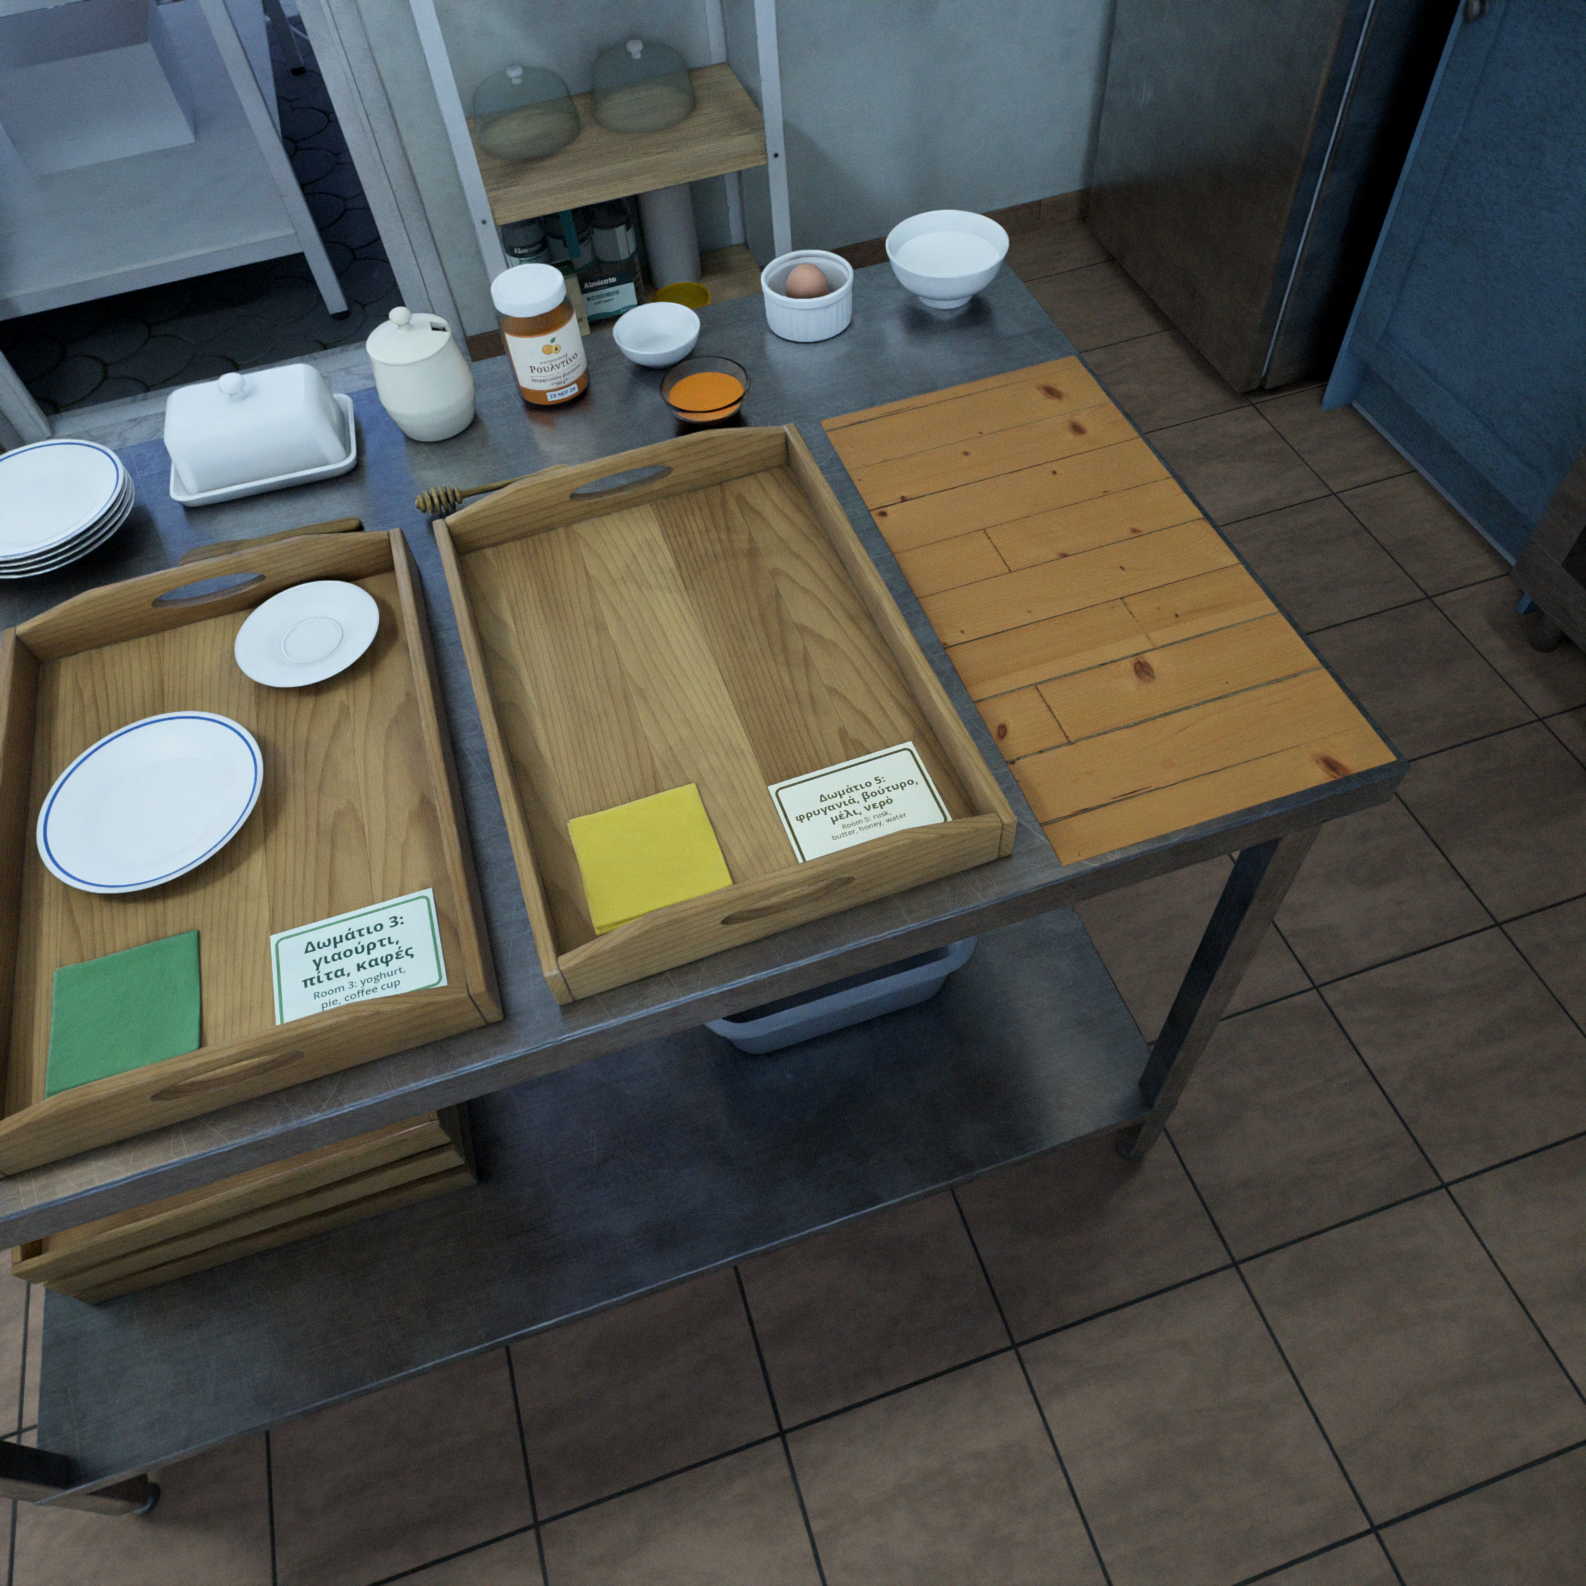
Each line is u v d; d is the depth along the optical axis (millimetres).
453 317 2738
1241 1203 1539
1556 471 1927
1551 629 1994
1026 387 1108
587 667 928
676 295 2527
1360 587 2151
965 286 1142
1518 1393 1394
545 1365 1480
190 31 3349
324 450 1081
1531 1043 1638
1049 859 810
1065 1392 1425
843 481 1049
